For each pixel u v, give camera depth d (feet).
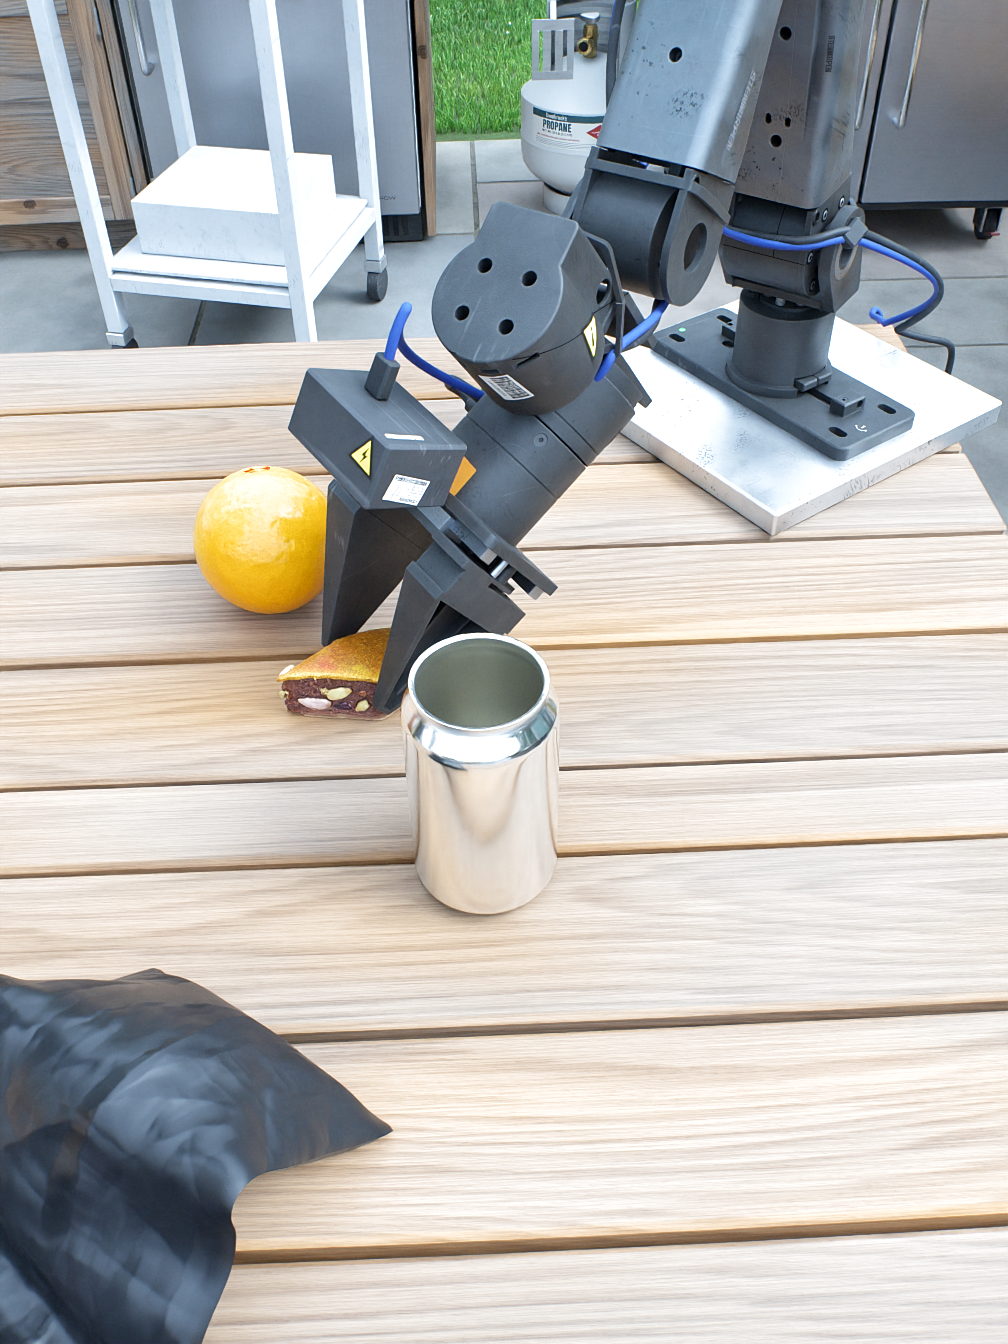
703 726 2.109
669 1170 1.544
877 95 8.291
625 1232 1.496
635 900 1.847
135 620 2.336
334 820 1.970
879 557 2.439
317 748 2.086
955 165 8.434
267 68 6.257
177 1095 1.357
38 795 2.018
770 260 2.465
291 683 2.084
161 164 8.529
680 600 2.352
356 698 2.097
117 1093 1.356
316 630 2.306
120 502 2.618
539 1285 1.444
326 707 2.114
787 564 2.427
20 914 1.845
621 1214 1.504
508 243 1.703
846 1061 1.648
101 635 2.306
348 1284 1.448
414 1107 1.611
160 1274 1.341
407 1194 1.527
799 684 2.180
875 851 1.906
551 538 2.500
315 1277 1.455
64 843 1.943
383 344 3.098
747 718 2.121
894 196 8.573
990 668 2.202
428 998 1.731
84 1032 1.414
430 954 1.784
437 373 1.948
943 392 2.779
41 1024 1.418
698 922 1.816
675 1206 1.510
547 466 1.923
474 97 11.265
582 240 1.688
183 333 8.215
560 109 8.789
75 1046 1.398
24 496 2.641
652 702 2.153
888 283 8.591
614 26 2.121
